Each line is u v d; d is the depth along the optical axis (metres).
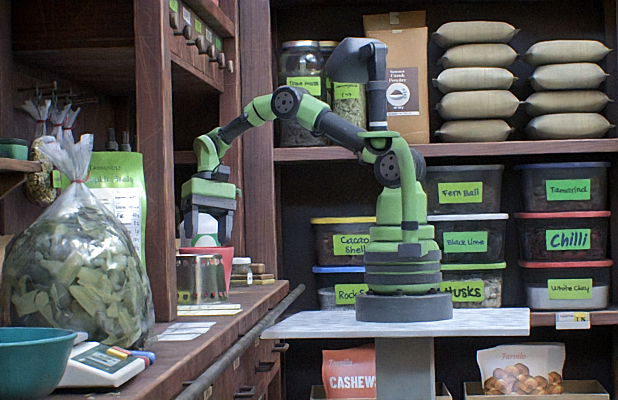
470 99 3.437
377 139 2.332
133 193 2.093
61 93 2.564
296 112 2.791
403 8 3.730
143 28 2.270
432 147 3.430
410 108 3.450
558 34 3.708
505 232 3.717
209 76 3.116
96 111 3.187
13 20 2.363
